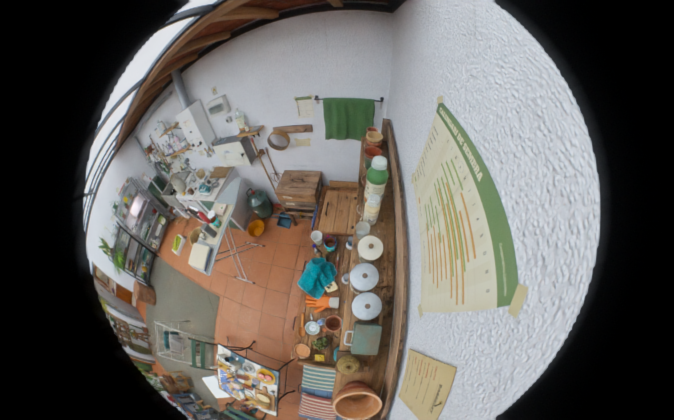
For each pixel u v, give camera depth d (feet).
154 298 4.364
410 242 1.700
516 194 0.368
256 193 6.893
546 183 0.201
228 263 6.627
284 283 6.249
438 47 0.684
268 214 7.701
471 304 0.529
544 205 0.216
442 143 1.017
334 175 6.271
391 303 1.763
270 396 1.989
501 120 0.387
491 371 0.174
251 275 6.378
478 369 0.252
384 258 2.088
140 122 2.739
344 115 3.895
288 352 4.603
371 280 1.698
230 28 1.333
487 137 0.517
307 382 2.872
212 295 5.634
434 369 0.540
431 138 1.213
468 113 0.637
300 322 3.087
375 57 2.636
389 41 2.189
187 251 6.815
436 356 0.623
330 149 5.264
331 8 1.493
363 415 0.631
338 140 4.930
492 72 0.309
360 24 1.891
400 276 1.571
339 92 3.588
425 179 1.384
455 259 0.785
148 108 2.384
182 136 4.561
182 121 3.308
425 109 1.291
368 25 1.890
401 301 1.372
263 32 1.923
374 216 2.133
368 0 1.189
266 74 3.082
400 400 0.657
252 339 4.759
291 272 6.516
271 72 3.047
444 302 0.783
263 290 6.040
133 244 4.147
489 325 0.354
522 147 0.301
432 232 1.167
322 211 4.585
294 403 3.024
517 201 0.364
